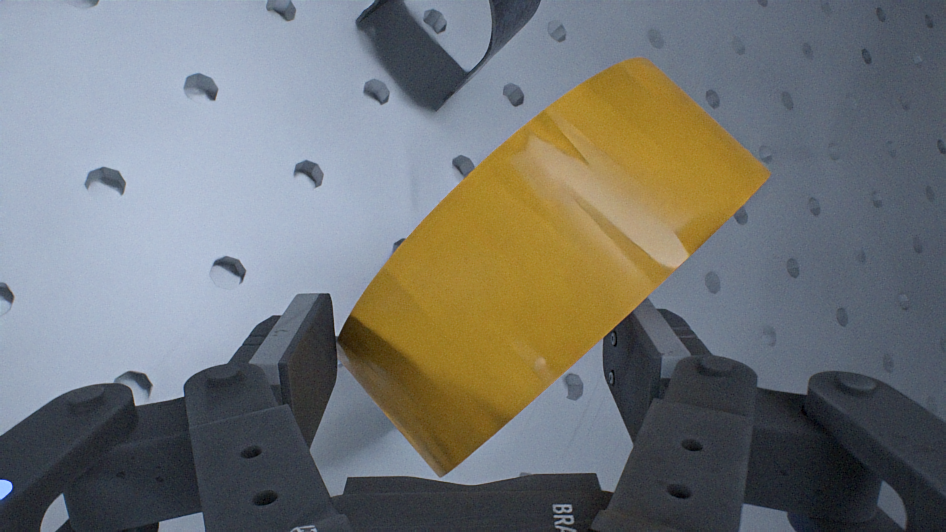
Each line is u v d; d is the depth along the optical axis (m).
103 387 0.096
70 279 0.218
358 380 0.154
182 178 0.241
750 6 0.429
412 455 0.263
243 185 0.251
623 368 0.129
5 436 0.087
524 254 0.117
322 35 0.279
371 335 0.135
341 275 0.263
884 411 0.089
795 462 0.095
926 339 0.452
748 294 0.375
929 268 0.472
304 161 0.267
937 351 0.456
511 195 0.119
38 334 0.211
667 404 0.082
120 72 0.238
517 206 0.118
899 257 0.456
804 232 0.411
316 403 0.129
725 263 0.371
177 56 0.249
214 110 0.252
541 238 0.117
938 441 0.082
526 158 0.120
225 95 0.255
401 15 0.300
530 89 0.328
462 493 0.076
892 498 0.402
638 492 0.066
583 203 0.117
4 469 0.080
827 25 0.469
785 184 0.411
